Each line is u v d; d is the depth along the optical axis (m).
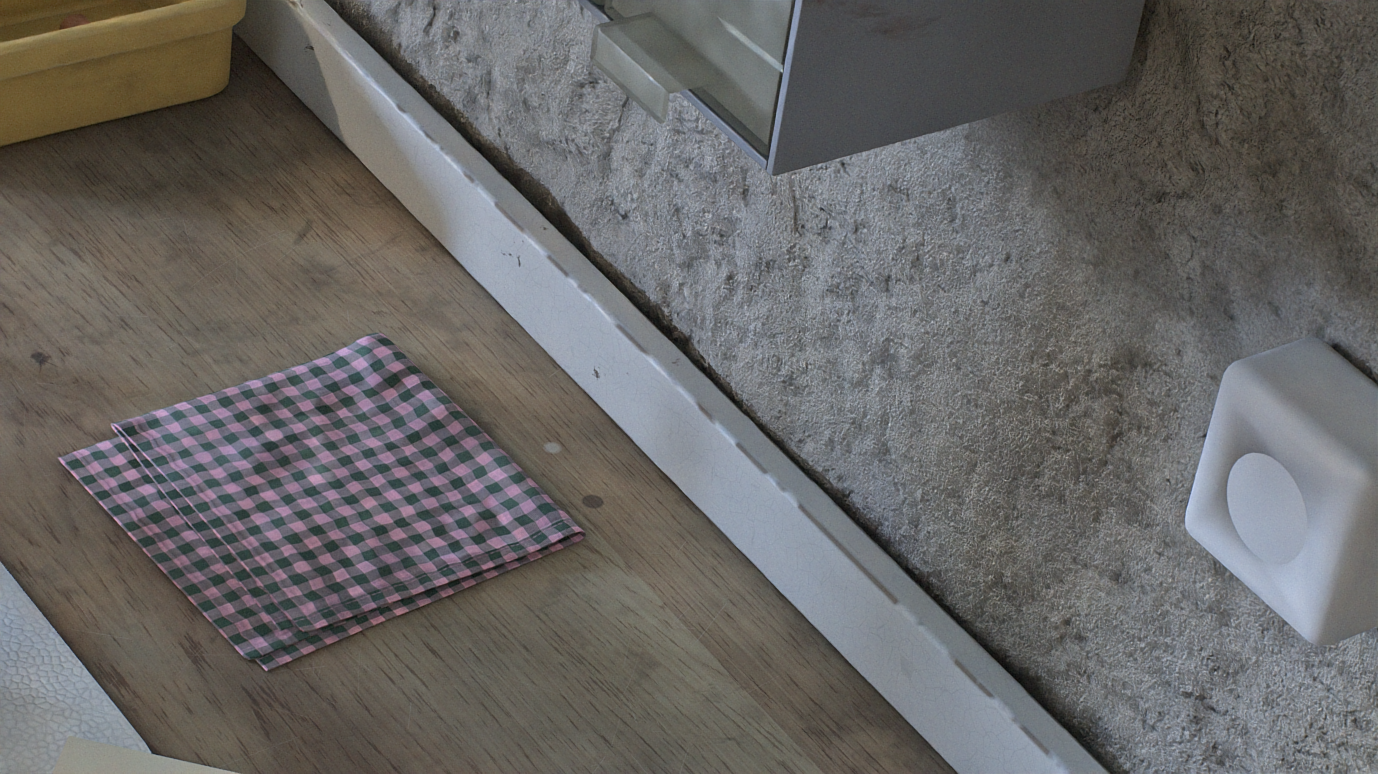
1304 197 1.235
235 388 1.594
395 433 1.584
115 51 1.724
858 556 1.484
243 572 1.498
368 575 1.505
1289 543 1.206
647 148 1.580
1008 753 1.424
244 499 1.535
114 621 1.469
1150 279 1.315
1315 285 1.236
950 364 1.430
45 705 1.420
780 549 1.527
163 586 1.490
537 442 1.600
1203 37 1.254
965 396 1.428
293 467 1.556
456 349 1.647
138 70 1.747
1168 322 1.310
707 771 1.443
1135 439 1.345
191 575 1.494
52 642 1.449
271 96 1.796
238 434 1.570
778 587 1.536
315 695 1.449
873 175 1.442
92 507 1.525
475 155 1.686
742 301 1.546
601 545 1.548
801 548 1.513
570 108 1.618
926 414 1.454
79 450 1.551
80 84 1.731
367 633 1.483
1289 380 1.207
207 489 1.537
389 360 1.616
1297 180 1.236
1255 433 1.207
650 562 1.543
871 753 1.464
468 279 1.692
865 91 1.208
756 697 1.482
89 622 1.466
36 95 1.720
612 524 1.560
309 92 1.783
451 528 1.537
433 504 1.548
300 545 1.515
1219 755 1.355
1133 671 1.381
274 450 1.564
